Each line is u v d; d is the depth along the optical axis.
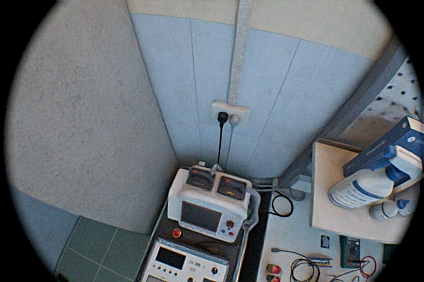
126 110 0.527
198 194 0.647
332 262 0.732
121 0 0.379
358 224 0.415
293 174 0.764
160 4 0.391
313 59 0.396
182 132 0.845
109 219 0.571
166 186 1.055
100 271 1.393
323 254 0.751
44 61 0.261
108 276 1.378
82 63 0.340
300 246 0.771
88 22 0.320
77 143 0.382
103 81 0.410
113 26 0.386
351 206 0.412
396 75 0.319
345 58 0.369
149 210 0.894
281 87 0.489
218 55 0.464
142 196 0.778
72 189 0.395
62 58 0.294
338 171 0.491
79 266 1.395
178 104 0.681
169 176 1.061
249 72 0.479
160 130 0.786
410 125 0.289
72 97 0.340
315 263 0.711
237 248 0.822
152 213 0.944
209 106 0.639
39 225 1.188
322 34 0.347
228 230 0.749
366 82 0.368
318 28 0.340
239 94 0.553
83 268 1.391
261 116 0.604
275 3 0.328
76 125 0.368
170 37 0.458
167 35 0.455
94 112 0.410
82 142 0.396
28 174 0.279
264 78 0.481
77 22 0.296
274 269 0.655
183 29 0.430
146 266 0.707
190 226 0.800
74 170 0.390
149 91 0.621
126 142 0.569
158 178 0.905
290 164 0.799
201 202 0.711
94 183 0.467
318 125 0.559
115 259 1.455
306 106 0.514
